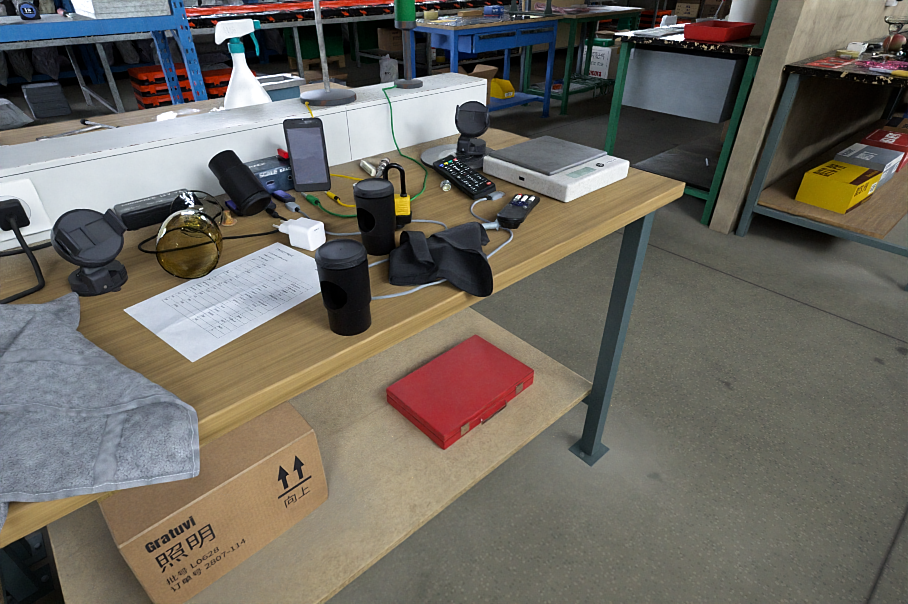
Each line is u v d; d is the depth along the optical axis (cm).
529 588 113.8
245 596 91.6
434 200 94.7
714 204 262.5
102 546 99.6
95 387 51.8
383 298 67.0
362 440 121.4
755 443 147.6
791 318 198.9
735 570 117.0
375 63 698.3
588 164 99.6
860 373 172.4
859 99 322.0
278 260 75.8
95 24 226.2
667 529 125.5
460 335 155.3
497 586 114.2
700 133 410.9
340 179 104.0
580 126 429.6
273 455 91.0
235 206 89.8
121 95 537.0
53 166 78.4
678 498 132.7
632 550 121.0
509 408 129.9
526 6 451.3
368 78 609.2
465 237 76.4
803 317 199.4
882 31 292.8
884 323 195.9
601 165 98.7
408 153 117.8
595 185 96.5
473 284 69.7
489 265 68.6
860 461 142.2
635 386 167.6
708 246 249.1
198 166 92.3
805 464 141.4
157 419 49.1
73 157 79.6
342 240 58.8
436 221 86.2
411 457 117.2
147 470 45.9
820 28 225.7
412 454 117.9
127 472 45.1
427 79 129.5
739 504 131.1
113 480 44.4
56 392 50.5
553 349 183.7
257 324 62.5
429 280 69.0
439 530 125.5
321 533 101.7
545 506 130.9
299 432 95.1
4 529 41.2
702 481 137.0
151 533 79.6
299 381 55.6
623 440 148.7
